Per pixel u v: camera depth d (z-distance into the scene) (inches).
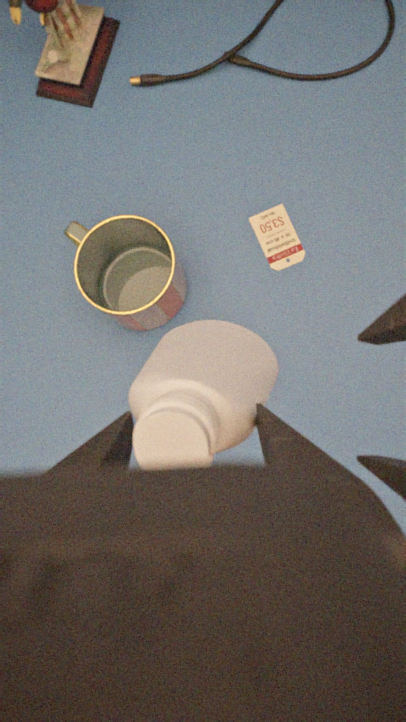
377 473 5.36
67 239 22.15
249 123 21.96
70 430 20.95
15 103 23.36
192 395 6.57
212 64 22.03
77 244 20.67
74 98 22.77
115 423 6.96
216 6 22.92
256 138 21.83
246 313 20.82
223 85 22.35
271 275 20.92
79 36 22.06
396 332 5.47
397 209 20.73
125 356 21.13
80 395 21.11
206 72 22.52
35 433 21.09
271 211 21.27
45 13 19.99
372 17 22.02
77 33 21.86
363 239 20.71
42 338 21.64
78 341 21.44
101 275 21.34
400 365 19.86
